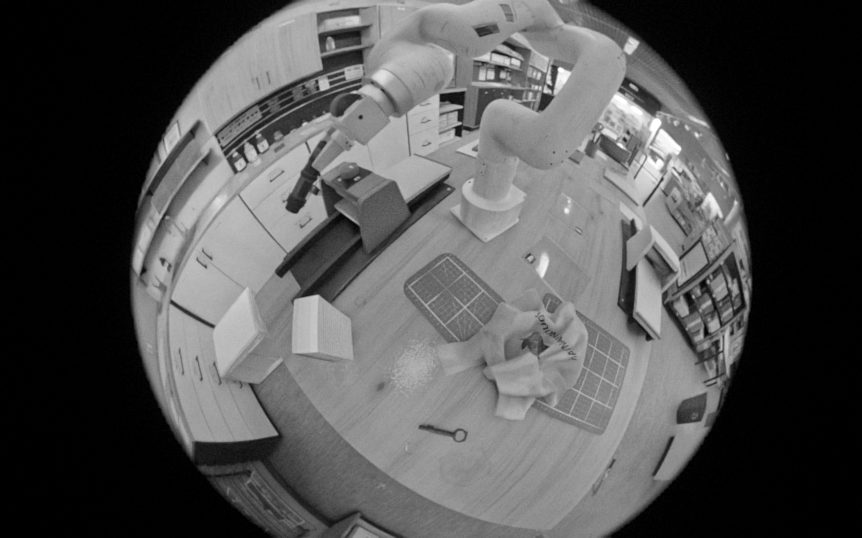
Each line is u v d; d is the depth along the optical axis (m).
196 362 0.380
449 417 0.258
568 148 0.171
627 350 0.287
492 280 0.377
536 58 2.134
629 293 0.350
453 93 1.804
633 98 2.124
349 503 0.532
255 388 0.879
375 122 0.162
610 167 0.704
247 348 0.700
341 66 0.890
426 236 0.427
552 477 0.176
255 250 1.010
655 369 0.907
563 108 0.129
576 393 0.260
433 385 0.284
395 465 0.209
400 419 0.254
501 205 0.373
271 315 0.326
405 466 0.209
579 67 0.079
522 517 0.125
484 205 0.372
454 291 0.362
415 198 0.457
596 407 0.238
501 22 0.068
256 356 0.795
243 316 0.765
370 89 0.135
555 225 0.458
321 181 0.349
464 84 2.020
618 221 0.498
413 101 0.164
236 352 0.649
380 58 0.120
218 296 0.789
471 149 0.630
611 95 0.090
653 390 0.804
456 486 0.189
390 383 0.284
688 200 1.606
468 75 1.844
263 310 0.330
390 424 0.248
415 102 0.167
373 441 0.230
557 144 0.168
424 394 0.277
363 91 0.135
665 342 1.016
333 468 0.691
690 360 0.769
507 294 0.363
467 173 0.554
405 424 0.250
